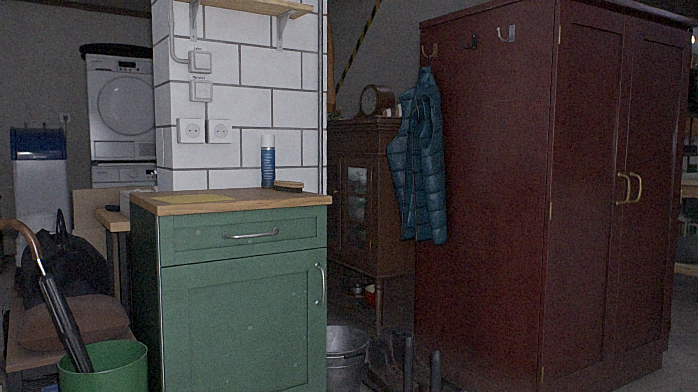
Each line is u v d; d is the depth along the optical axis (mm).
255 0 1711
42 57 4554
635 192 2015
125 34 4907
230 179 1888
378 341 2202
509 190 1843
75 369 1323
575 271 1839
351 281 3295
